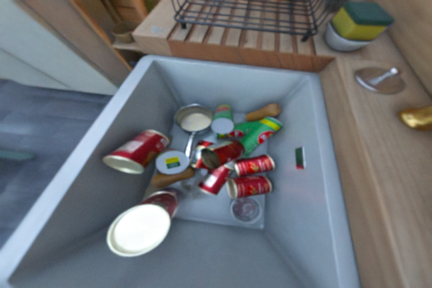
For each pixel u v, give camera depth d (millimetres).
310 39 270
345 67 227
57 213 163
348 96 199
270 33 265
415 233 124
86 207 200
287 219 249
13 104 1211
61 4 683
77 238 195
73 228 186
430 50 213
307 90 274
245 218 329
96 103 1251
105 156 214
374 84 201
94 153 195
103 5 878
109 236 144
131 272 162
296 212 228
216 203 360
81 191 187
